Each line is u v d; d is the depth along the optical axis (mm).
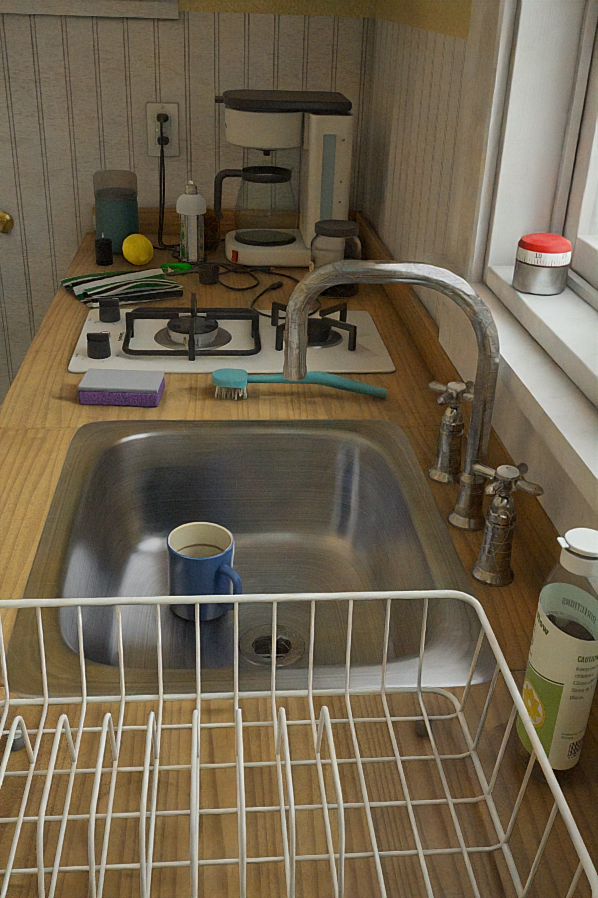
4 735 723
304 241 1939
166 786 683
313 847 639
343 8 1971
